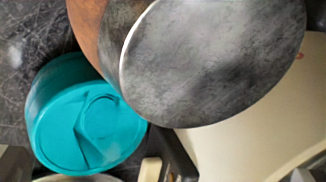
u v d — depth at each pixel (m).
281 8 0.271
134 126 0.448
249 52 0.284
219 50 0.277
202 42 0.269
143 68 0.268
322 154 0.375
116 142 0.452
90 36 0.286
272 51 0.289
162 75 0.275
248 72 0.294
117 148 0.456
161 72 0.274
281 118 0.401
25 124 0.485
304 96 0.408
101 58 0.281
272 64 0.296
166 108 0.292
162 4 0.247
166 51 0.266
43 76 0.429
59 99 0.403
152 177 0.474
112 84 0.286
